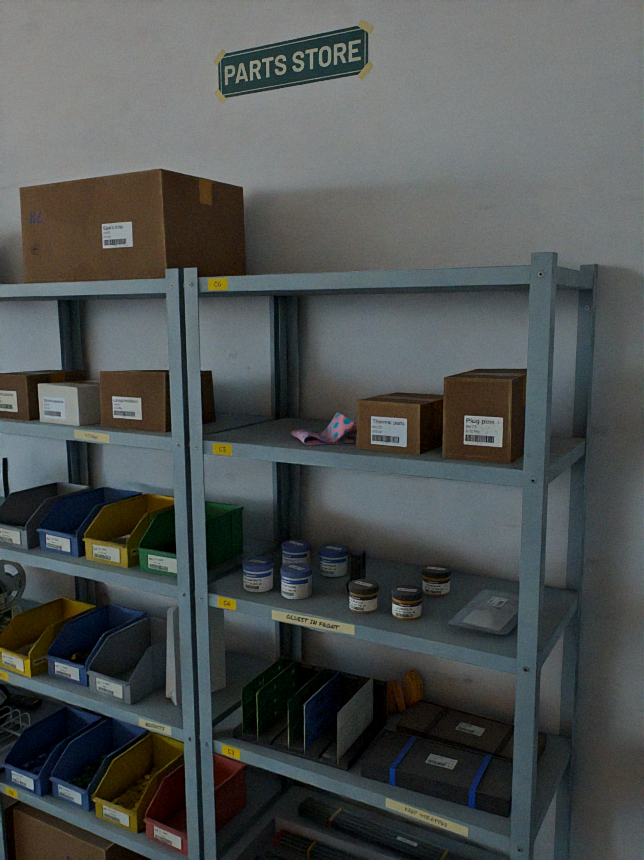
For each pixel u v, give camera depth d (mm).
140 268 1732
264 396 2098
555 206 1656
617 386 1646
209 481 2236
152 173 1679
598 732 1774
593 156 1605
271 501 2137
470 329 1787
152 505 2150
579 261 1648
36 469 2598
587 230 1631
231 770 2122
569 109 1615
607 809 1789
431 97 1755
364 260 1894
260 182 2008
